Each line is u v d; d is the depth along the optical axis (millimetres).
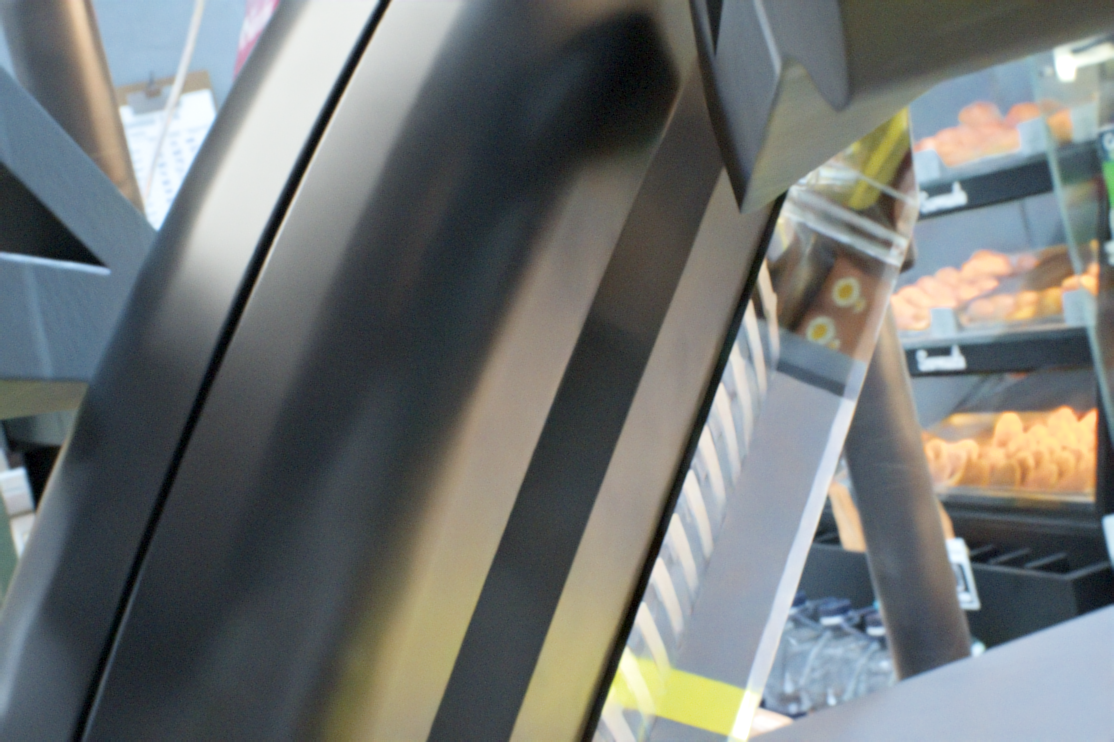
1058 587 2628
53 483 132
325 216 132
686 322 168
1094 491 2637
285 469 125
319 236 131
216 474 125
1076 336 2737
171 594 123
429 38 137
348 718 125
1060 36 88
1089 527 2661
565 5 141
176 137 3609
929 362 3147
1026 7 86
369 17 140
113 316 148
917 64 87
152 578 124
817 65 95
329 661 124
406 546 128
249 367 128
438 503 130
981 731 652
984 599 2827
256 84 140
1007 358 2922
